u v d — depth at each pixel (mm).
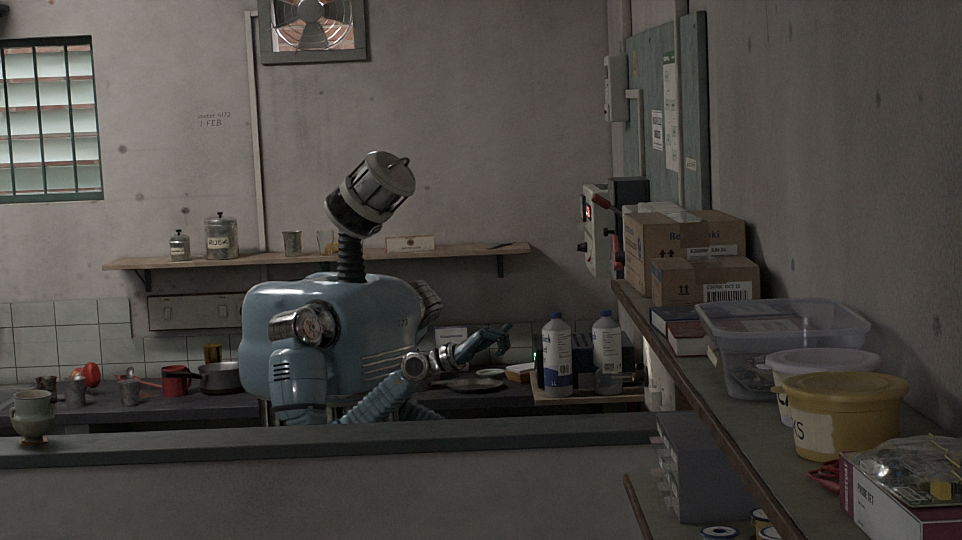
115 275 5107
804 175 2050
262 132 5044
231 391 4786
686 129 3059
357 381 3309
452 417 5166
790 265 2172
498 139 5044
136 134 5046
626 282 2660
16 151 5208
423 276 5104
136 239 5091
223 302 5069
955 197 1398
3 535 2830
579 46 5004
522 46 5005
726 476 2163
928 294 1498
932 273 1481
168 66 5017
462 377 4918
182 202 5075
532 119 5035
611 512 2820
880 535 1091
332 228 5084
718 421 1531
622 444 2783
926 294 1505
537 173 5058
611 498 2816
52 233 5090
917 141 1512
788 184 2160
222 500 2819
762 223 2376
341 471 2812
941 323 1459
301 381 3157
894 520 1055
